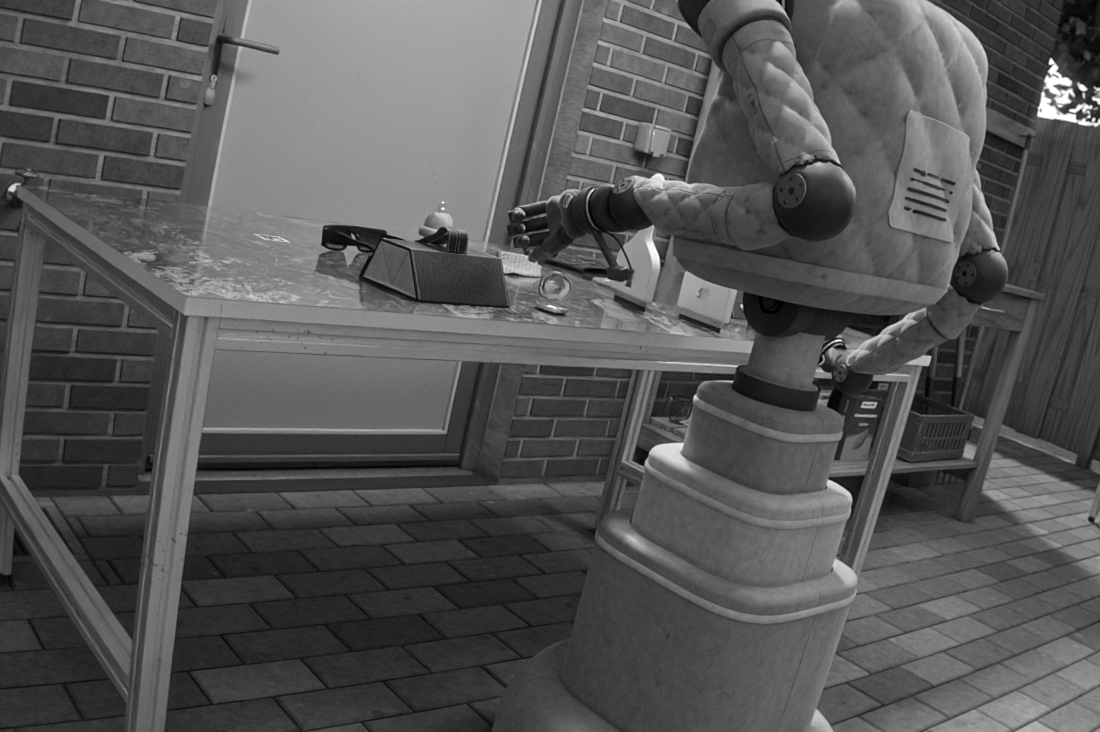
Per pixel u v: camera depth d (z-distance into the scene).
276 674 1.853
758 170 1.392
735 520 1.497
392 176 2.830
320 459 2.909
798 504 1.508
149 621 1.280
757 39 1.278
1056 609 3.133
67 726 1.531
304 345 1.315
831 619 1.584
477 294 1.564
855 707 2.223
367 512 2.722
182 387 1.225
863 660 2.479
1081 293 5.654
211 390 2.679
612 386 3.359
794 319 1.507
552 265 2.288
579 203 1.482
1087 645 2.869
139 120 2.223
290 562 2.323
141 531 2.278
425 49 2.776
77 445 2.340
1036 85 4.508
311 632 2.037
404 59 2.747
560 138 3.040
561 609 2.414
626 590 1.580
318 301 1.330
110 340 2.325
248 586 2.158
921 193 1.412
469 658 2.088
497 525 2.846
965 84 1.443
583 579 2.616
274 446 2.824
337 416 2.939
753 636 1.472
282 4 2.495
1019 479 4.901
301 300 1.312
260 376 2.756
